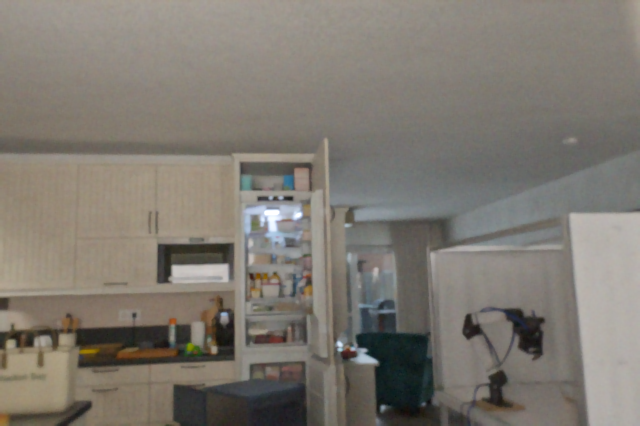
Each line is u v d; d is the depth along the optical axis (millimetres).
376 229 9695
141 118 3652
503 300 3331
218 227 4249
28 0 2179
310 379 3871
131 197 4192
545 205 6407
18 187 4092
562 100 3517
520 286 3363
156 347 4406
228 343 4142
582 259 1879
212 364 3888
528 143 4557
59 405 2121
